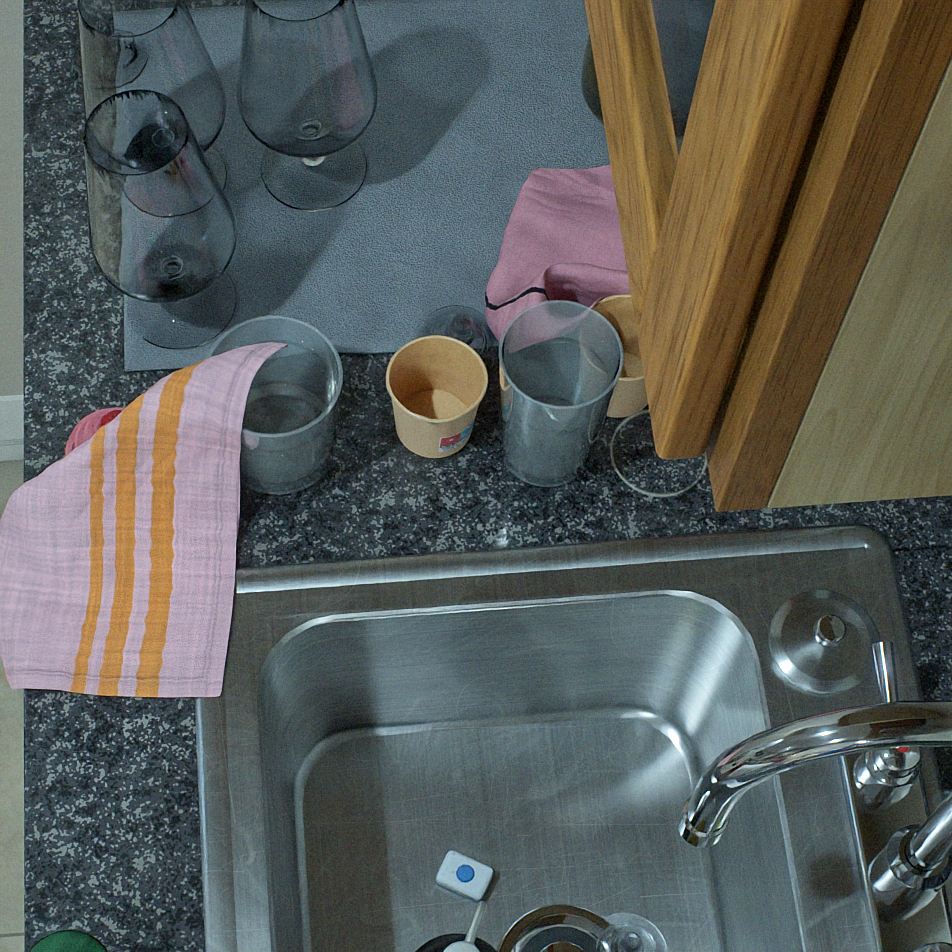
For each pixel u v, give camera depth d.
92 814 1.164
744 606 1.235
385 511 1.257
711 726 1.323
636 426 1.290
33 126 1.376
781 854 1.180
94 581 1.217
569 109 1.397
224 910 1.138
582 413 1.293
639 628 1.276
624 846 1.342
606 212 1.336
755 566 1.247
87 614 1.216
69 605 1.218
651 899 1.327
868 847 1.157
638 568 1.244
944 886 1.150
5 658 1.221
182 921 1.139
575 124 1.392
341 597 1.228
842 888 1.159
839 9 0.511
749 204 0.589
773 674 1.216
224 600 1.218
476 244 1.345
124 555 1.224
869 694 1.212
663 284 0.701
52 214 1.345
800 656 1.214
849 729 0.887
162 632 1.212
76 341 1.303
